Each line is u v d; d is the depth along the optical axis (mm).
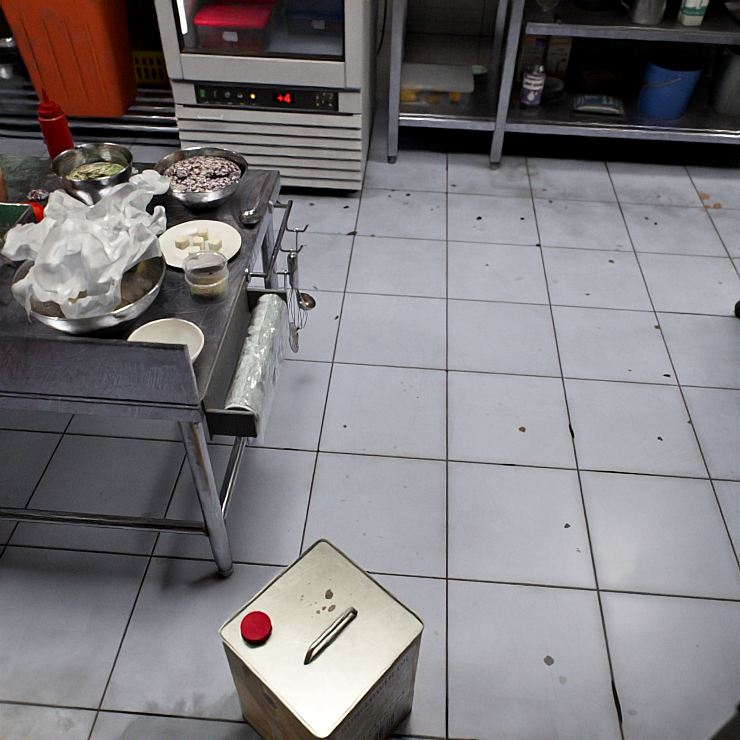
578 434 1866
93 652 1418
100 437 1819
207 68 2346
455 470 1770
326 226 2553
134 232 1133
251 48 2445
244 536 1619
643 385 2005
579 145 3058
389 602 1142
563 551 1611
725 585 1559
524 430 1872
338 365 2033
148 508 1667
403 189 2754
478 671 1409
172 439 1820
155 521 1428
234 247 1398
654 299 2291
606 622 1490
